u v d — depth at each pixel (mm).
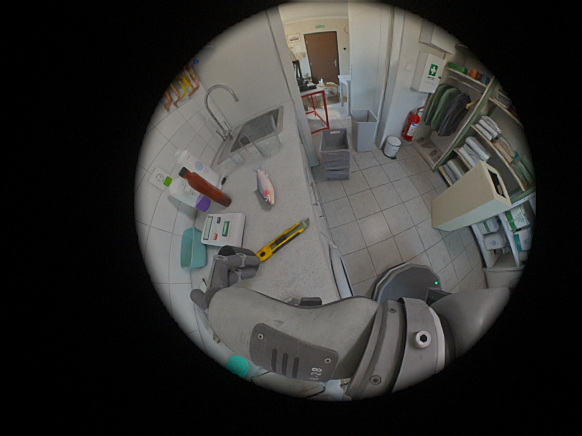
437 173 1374
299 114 897
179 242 229
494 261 609
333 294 221
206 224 267
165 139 183
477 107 466
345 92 3026
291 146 452
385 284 698
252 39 257
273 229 301
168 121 176
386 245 1057
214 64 266
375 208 1238
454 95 678
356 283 930
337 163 1176
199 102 345
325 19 1226
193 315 142
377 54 674
